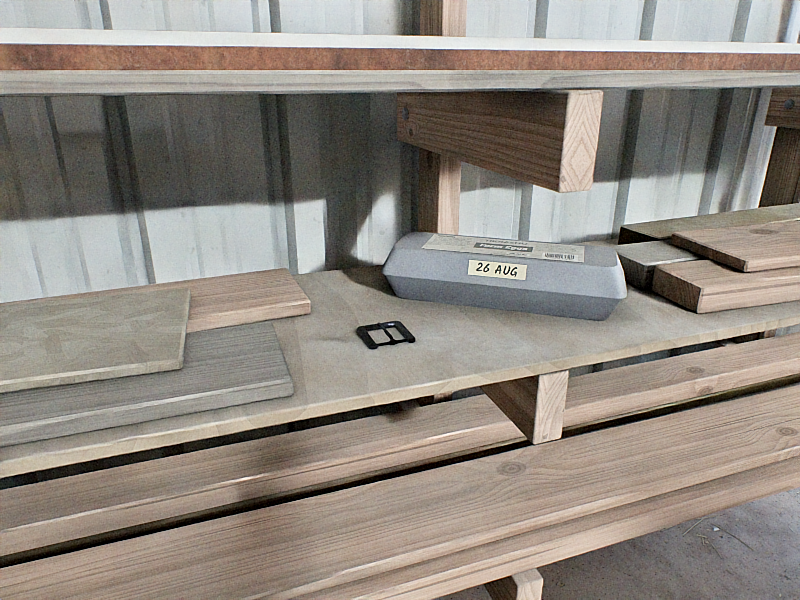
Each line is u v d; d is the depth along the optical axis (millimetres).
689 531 1197
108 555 685
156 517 760
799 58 834
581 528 751
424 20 856
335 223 987
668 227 955
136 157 845
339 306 735
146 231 888
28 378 503
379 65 637
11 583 648
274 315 692
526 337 650
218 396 506
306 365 588
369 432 885
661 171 1182
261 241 952
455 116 712
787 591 1059
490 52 675
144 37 628
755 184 1288
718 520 1226
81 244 862
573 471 828
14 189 810
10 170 800
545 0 977
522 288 692
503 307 720
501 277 695
